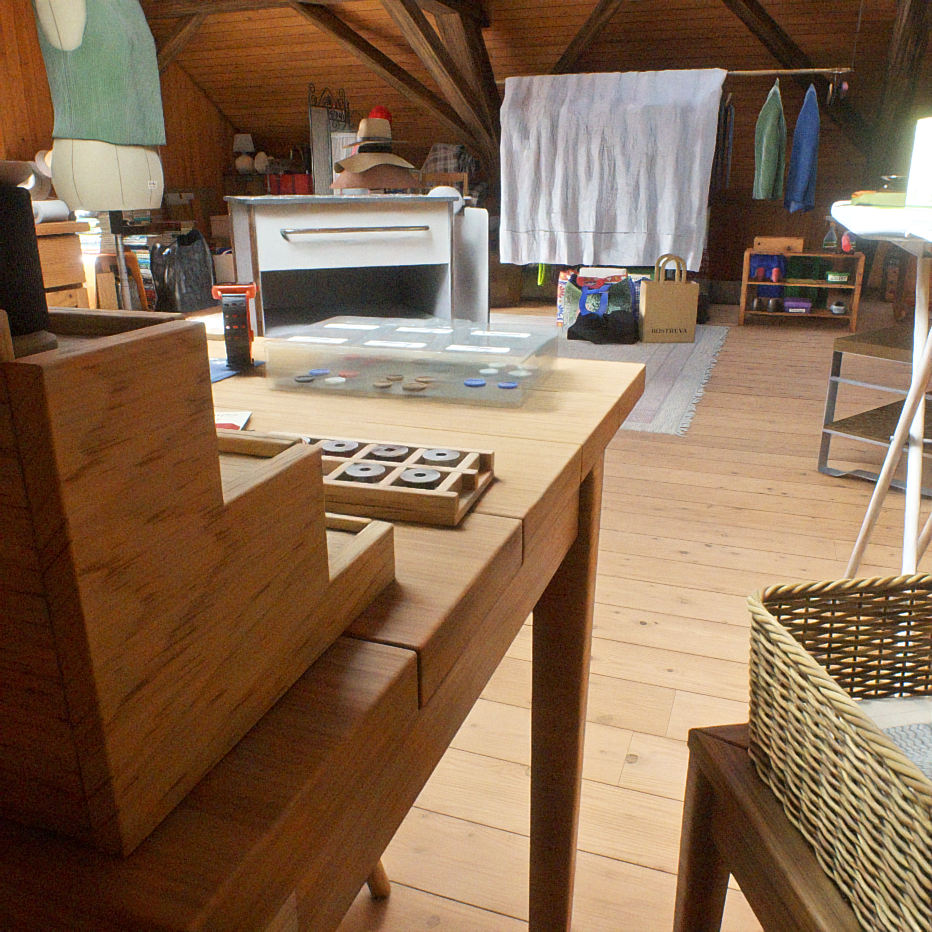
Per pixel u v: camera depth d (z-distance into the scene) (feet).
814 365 14.169
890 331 8.897
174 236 21.904
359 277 7.023
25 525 0.587
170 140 23.498
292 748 0.805
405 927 3.485
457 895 3.645
